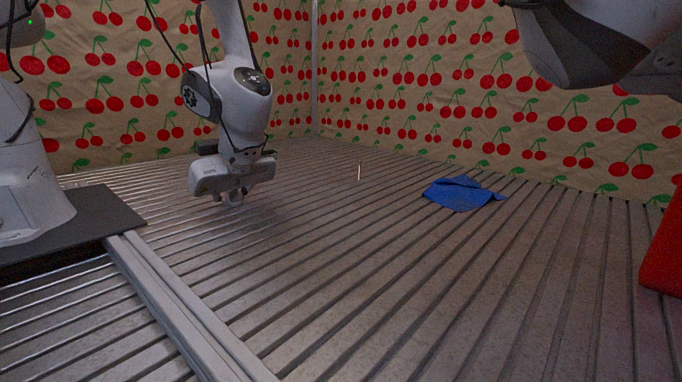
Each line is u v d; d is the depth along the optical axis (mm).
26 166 477
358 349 373
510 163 1050
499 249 586
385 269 512
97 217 552
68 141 907
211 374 281
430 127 1210
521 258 559
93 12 874
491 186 978
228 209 724
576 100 891
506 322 408
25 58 799
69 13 838
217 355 299
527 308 435
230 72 530
